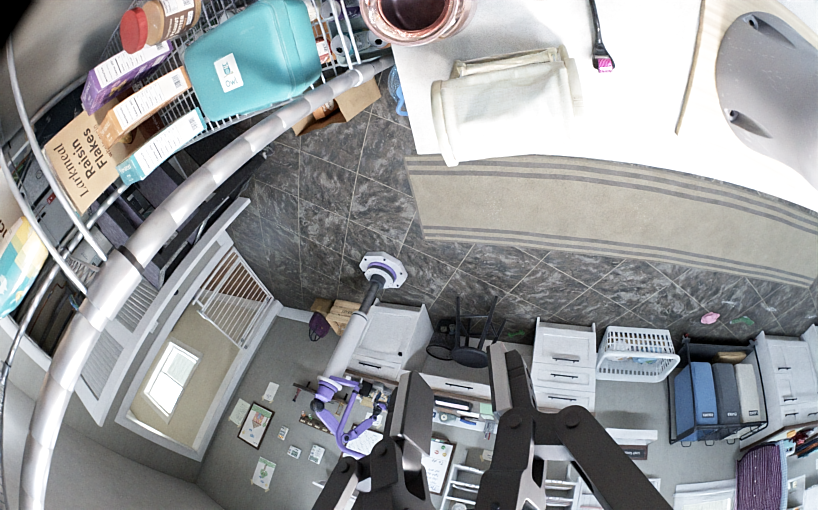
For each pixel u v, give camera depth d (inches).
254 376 115.26
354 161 64.37
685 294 65.03
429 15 12.53
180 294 84.95
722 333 70.23
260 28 9.39
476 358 83.25
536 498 3.10
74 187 11.29
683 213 49.36
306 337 124.79
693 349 73.58
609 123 14.69
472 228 70.91
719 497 53.83
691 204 47.06
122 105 10.29
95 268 7.34
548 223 63.49
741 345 70.79
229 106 13.27
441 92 11.71
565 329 88.44
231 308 146.65
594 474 2.56
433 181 63.52
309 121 49.00
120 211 37.49
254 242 101.97
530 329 96.64
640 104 13.01
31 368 25.64
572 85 9.51
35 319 49.71
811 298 44.29
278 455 90.99
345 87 13.19
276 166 70.50
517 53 12.89
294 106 10.47
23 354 23.23
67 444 28.38
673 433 72.13
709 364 67.81
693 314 69.12
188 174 80.82
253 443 94.26
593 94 13.71
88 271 7.79
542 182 56.32
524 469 2.98
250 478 85.11
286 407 103.85
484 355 80.55
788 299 49.63
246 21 9.02
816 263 37.06
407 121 53.87
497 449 3.42
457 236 74.19
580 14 10.37
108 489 30.92
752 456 47.15
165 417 104.38
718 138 11.66
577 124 10.23
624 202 53.22
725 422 55.24
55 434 2.47
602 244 62.97
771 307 54.71
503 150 12.32
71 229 67.78
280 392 108.56
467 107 11.68
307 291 118.78
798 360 49.77
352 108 43.54
